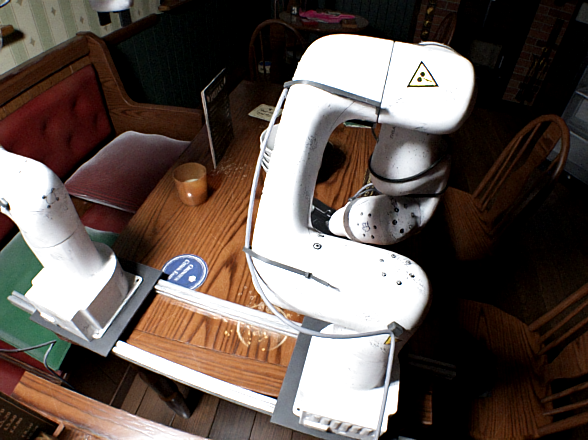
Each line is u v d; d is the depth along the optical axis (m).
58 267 0.439
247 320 0.567
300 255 0.292
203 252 0.677
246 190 0.821
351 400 0.396
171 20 1.767
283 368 0.520
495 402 0.756
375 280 0.280
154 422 0.446
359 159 0.944
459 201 1.301
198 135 0.990
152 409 1.089
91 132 1.230
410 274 0.283
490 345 0.868
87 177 1.086
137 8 1.457
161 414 1.080
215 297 0.582
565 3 2.479
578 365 0.687
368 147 0.992
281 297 0.298
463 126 2.707
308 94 0.293
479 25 2.992
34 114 0.945
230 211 0.766
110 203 1.066
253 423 1.092
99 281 0.493
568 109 2.089
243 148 0.951
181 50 1.956
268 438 1.056
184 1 1.727
